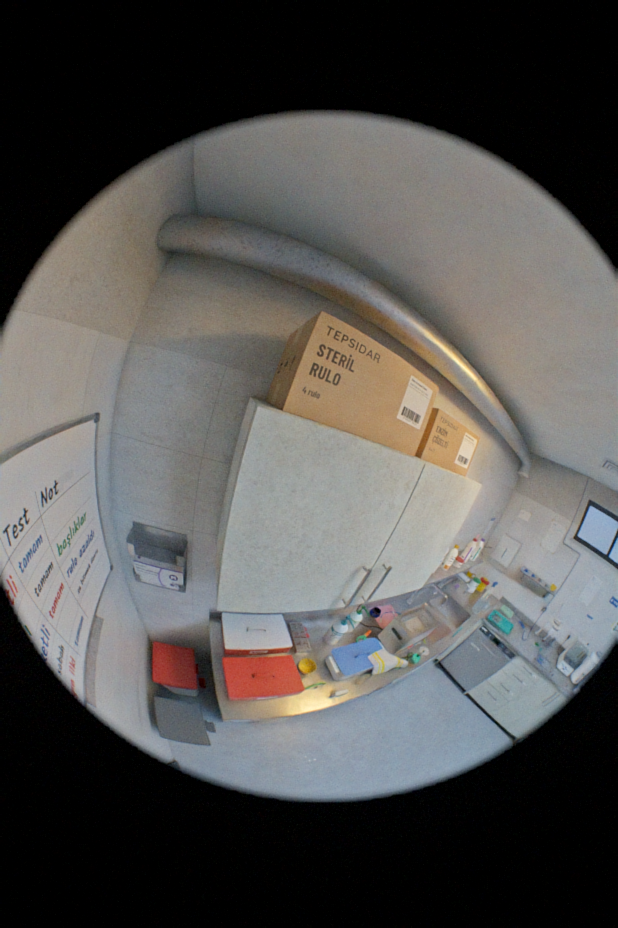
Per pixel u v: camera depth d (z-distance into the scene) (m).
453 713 0.642
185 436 0.578
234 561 0.413
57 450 0.196
